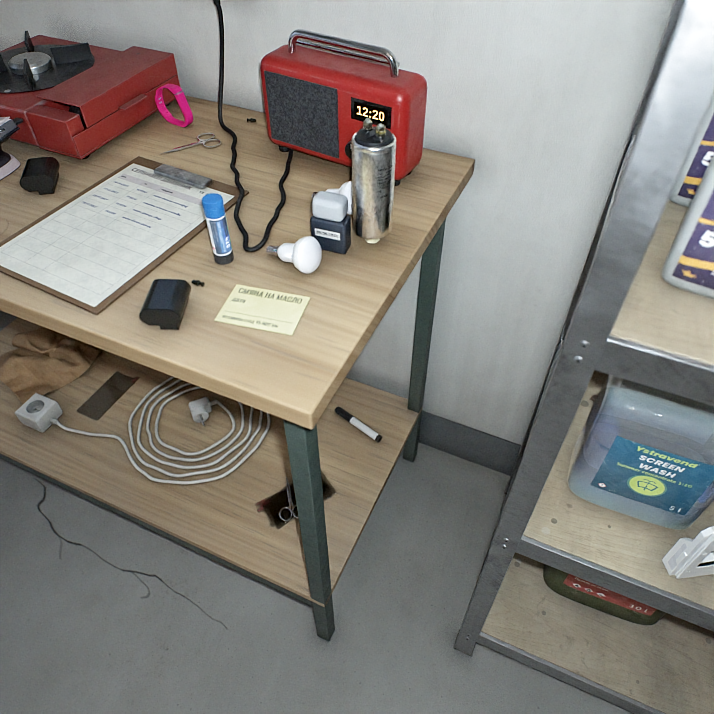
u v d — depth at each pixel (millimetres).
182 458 1332
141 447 1352
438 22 882
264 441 1374
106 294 746
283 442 1372
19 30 1235
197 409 1390
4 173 942
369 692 1214
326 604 1135
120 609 1323
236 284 766
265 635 1288
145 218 860
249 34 1023
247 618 1312
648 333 572
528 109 913
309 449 752
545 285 1118
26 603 1330
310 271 773
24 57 1042
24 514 1479
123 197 898
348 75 848
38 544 1426
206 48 1077
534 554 886
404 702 1201
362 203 767
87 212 870
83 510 1488
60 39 1150
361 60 886
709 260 578
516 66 878
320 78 861
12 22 1228
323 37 856
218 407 1440
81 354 1509
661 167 437
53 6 1156
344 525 1231
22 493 1520
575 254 1047
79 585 1359
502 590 1239
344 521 1238
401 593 1352
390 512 1491
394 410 1438
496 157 987
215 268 790
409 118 845
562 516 897
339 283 770
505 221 1061
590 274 522
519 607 1216
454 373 1390
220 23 959
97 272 776
